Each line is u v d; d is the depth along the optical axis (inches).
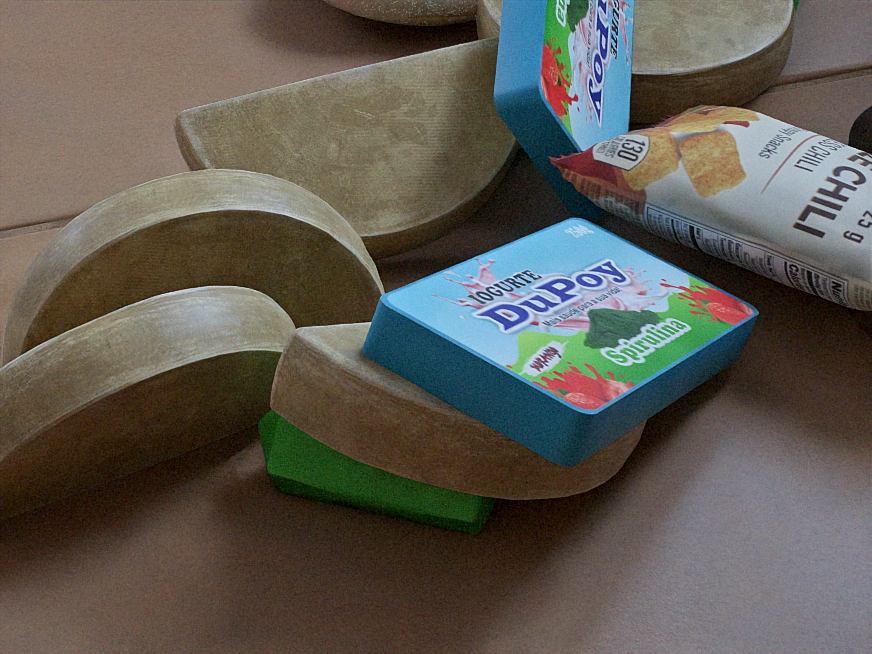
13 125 35.38
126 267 28.46
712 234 29.88
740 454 28.43
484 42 32.30
